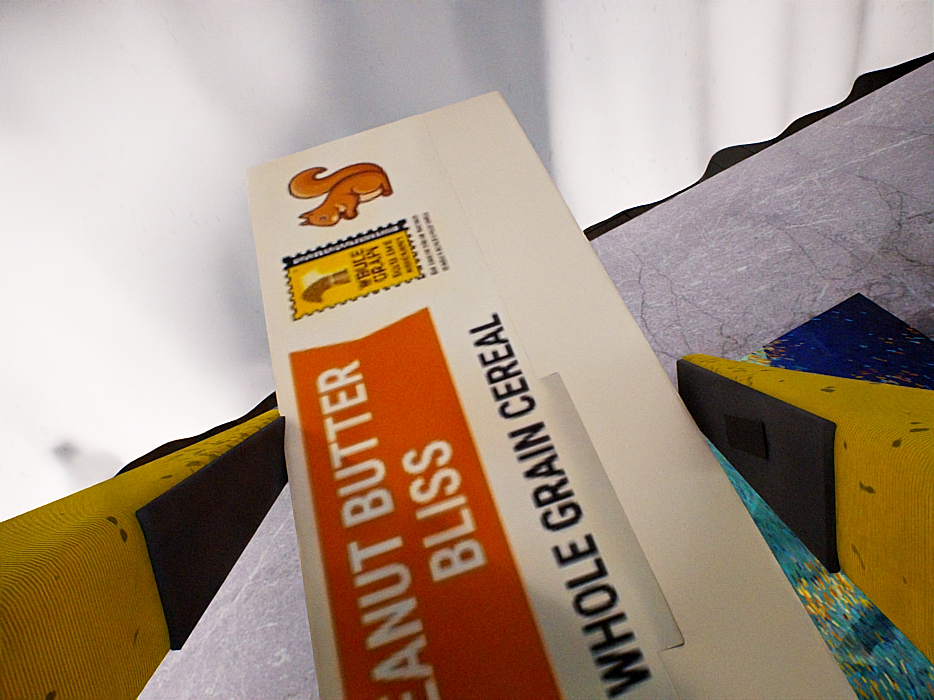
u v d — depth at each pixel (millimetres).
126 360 530
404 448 98
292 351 112
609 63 544
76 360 523
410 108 506
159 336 527
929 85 660
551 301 111
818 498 63
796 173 626
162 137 442
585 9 505
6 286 459
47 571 50
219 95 432
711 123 653
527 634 81
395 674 81
